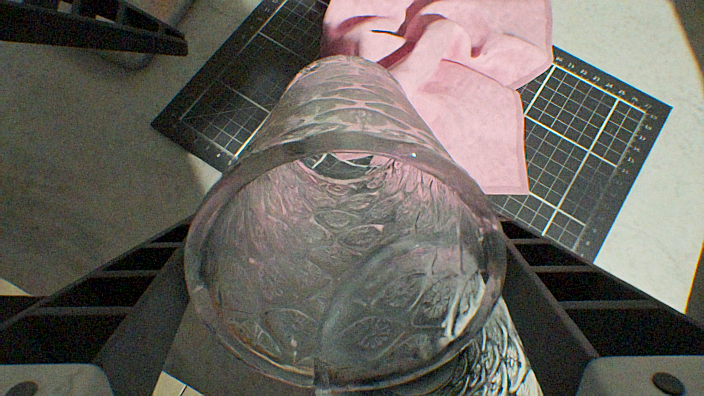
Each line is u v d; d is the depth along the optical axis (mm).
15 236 288
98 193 297
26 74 326
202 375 262
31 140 309
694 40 336
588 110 314
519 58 313
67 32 165
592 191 295
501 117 302
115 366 81
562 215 290
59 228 290
